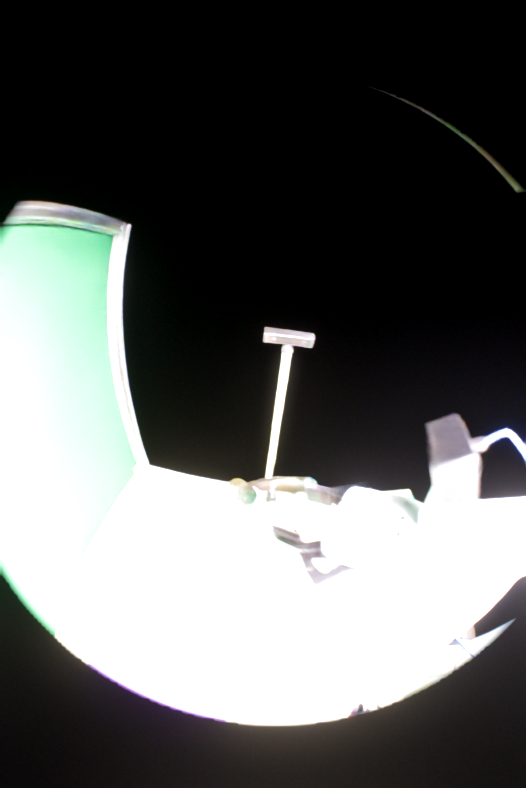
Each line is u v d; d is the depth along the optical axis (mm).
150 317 592
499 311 482
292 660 174
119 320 464
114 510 488
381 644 175
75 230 174
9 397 131
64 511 266
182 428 794
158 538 462
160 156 255
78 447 370
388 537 137
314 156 313
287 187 394
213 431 794
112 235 311
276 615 311
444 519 106
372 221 432
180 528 521
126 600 229
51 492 236
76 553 249
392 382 684
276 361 664
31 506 150
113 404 538
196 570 403
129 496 568
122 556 353
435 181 258
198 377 693
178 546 460
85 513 352
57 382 287
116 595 227
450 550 87
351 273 526
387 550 125
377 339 617
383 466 876
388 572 114
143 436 826
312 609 329
